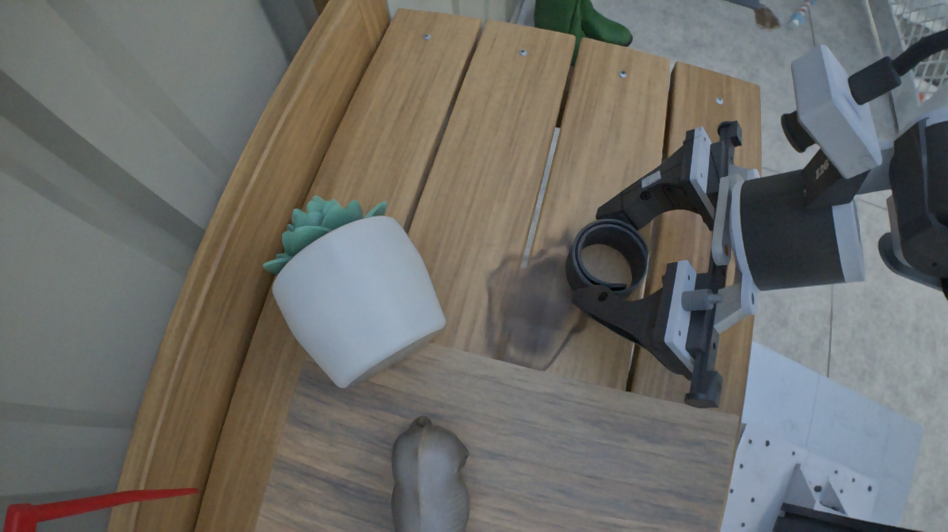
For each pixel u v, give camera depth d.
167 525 0.231
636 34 1.384
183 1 0.230
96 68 0.191
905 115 1.214
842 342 1.058
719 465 0.260
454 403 0.278
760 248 0.191
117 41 0.196
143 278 0.262
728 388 0.276
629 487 0.259
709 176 0.245
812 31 1.406
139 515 0.206
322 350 0.224
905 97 1.217
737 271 0.222
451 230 0.314
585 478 0.261
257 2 0.295
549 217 0.315
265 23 0.313
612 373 0.282
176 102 0.253
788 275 0.189
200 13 0.247
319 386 0.282
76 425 0.226
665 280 0.213
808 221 0.174
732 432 0.266
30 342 0.183
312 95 0.302
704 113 0.341
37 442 0.192
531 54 0.361
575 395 0.277
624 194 0.286
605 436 0.269
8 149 0.167
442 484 0.212
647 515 0.253
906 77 1.213
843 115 0.126
